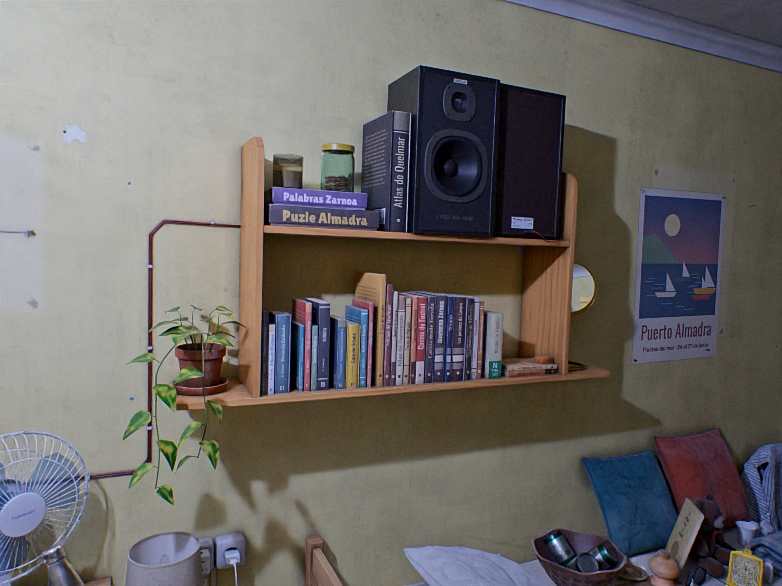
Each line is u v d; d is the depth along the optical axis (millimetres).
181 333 1378
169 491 1315
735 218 2472
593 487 2168
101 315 1480
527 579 1623
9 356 1403
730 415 2562
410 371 1621
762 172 2522
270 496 1706
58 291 1435
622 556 1861
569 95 2049
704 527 1999
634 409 2309
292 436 1719
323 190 1473
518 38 1941
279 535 1727
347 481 1806
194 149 1542
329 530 1794
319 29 1657
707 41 2294
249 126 1597
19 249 1394
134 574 1345
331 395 1505
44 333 1430
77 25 1407
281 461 1711
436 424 1926
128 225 1489
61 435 1463
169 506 1587
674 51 2245
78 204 1438
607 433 2257
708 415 2500
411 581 1934
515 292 2019
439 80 1557
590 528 2259
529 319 1988
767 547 2027
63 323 1445
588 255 2145
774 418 2697
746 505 2346
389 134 1542
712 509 1996
